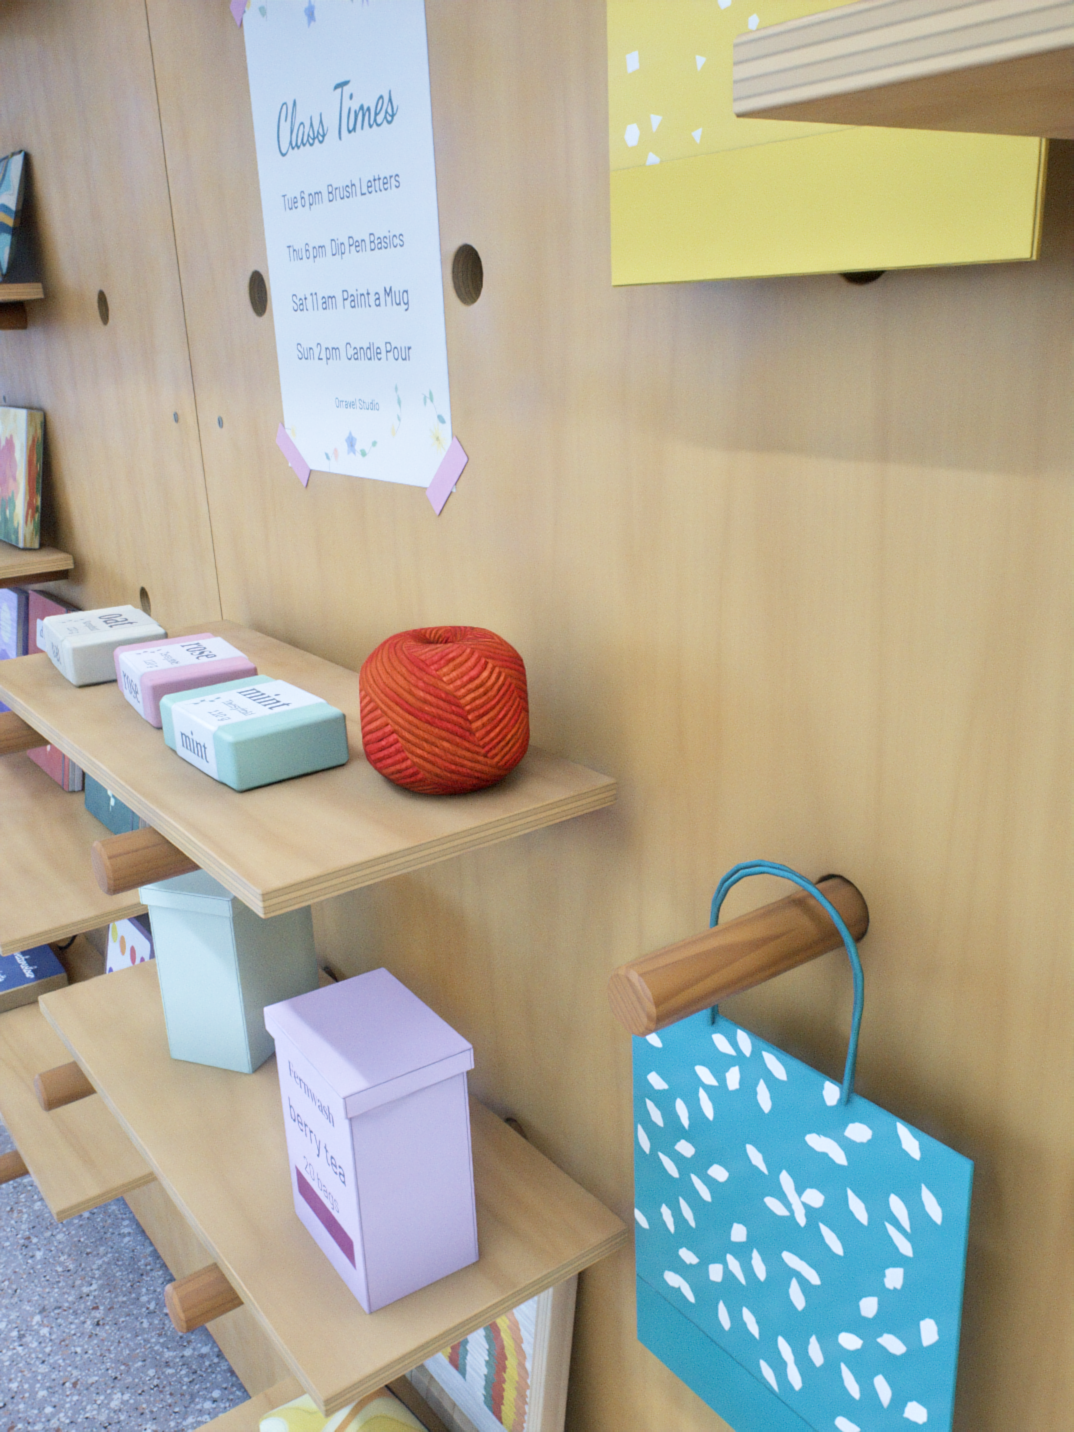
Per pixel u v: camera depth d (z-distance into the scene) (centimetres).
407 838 49.8
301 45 65.5
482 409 59.5
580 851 60.9
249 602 87.7
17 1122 112.6
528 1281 59.2
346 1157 55.5
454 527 63.8
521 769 56.8
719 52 38.9
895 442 40.8
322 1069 55.4
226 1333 138.3
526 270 54.4
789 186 37.7
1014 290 36.3
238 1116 72.4
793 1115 47.2
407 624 70.0
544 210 52.6
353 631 75.6
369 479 69.9
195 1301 61.0
